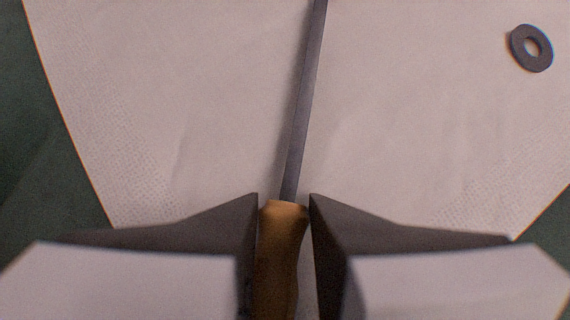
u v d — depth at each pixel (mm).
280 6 128
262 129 121
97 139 126
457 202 110
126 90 129
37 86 136
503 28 118
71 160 128
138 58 131
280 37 126
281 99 122
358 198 113
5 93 138
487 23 119
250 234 78
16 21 146
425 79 118
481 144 112
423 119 116
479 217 108
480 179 110
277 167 118
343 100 120
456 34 120
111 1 138
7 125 135
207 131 122
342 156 116
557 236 104
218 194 118
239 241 57
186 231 63
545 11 118
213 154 121
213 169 120
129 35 133
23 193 128
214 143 121
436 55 119
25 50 141
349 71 121
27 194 127
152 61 130
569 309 99
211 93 125
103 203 122
